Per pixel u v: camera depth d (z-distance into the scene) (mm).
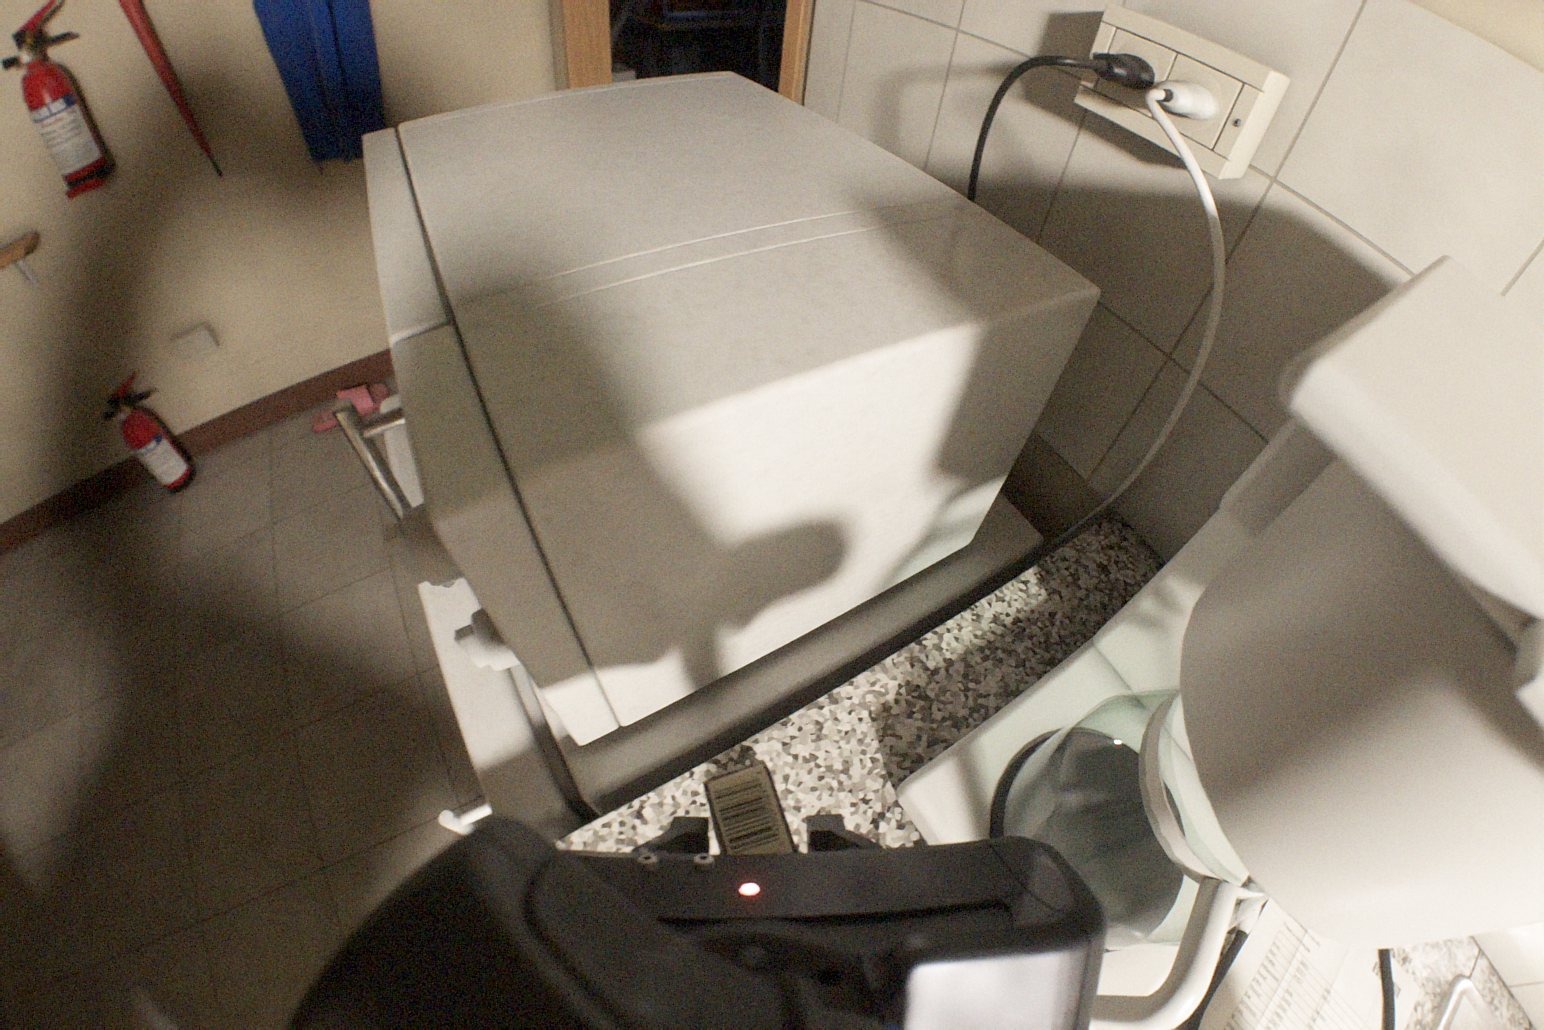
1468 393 97
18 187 728
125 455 1319
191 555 1293
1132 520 500
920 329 263
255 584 1279
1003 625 431
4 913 653
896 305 273
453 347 228
